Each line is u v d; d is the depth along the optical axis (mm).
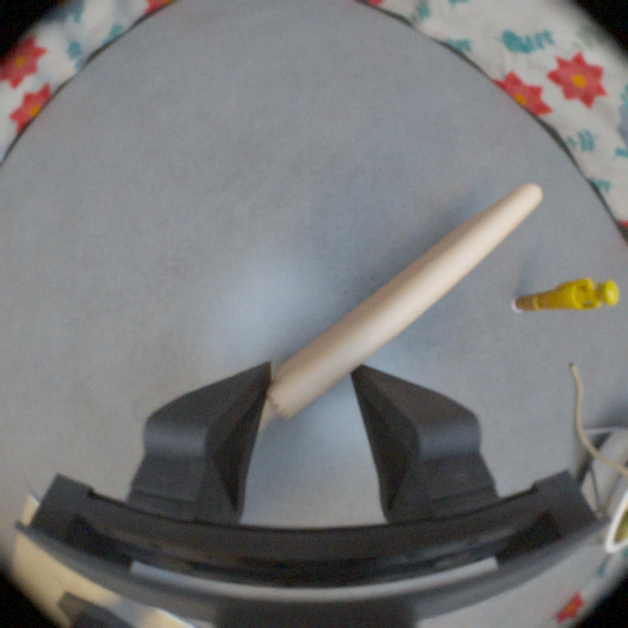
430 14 203
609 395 230
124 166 209
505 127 235
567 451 222
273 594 197
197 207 211
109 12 166
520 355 222
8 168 198
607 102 147
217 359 207
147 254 207
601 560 223
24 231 198
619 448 177
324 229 216
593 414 227
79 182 205
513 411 219
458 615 205
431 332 217
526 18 133
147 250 207
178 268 208
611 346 233
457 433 67
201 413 76
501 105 237
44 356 195
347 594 201
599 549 223
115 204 207
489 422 217
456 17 193
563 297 158
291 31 227
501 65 212
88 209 205
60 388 195
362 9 236
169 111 214
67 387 196
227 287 210
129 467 197
